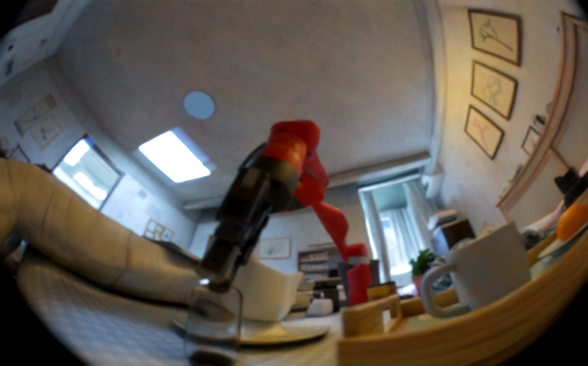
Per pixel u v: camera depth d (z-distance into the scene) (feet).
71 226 0.363
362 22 5.176
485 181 4.566
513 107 2.714
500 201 3.144
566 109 0.942
